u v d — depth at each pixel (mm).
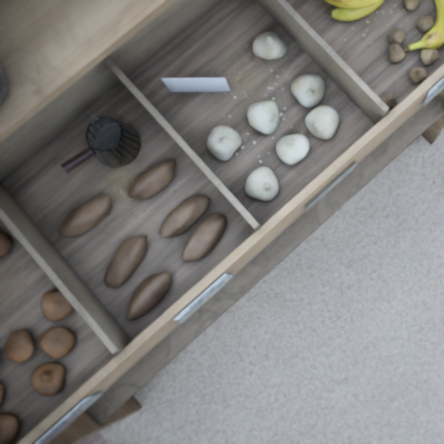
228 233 1051
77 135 1081
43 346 992
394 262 1792
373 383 1731
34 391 1003
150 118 1087
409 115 1098
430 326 1759
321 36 1116
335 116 1054
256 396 1723
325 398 1723
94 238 1048
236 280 1466
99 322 942
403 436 1706
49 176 1067
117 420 1514
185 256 1014
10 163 1047
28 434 922
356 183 1510
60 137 1080
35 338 1018
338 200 1502
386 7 1127
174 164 1049
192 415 1713
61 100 1011
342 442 1702
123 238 1048
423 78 1087
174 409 1716
